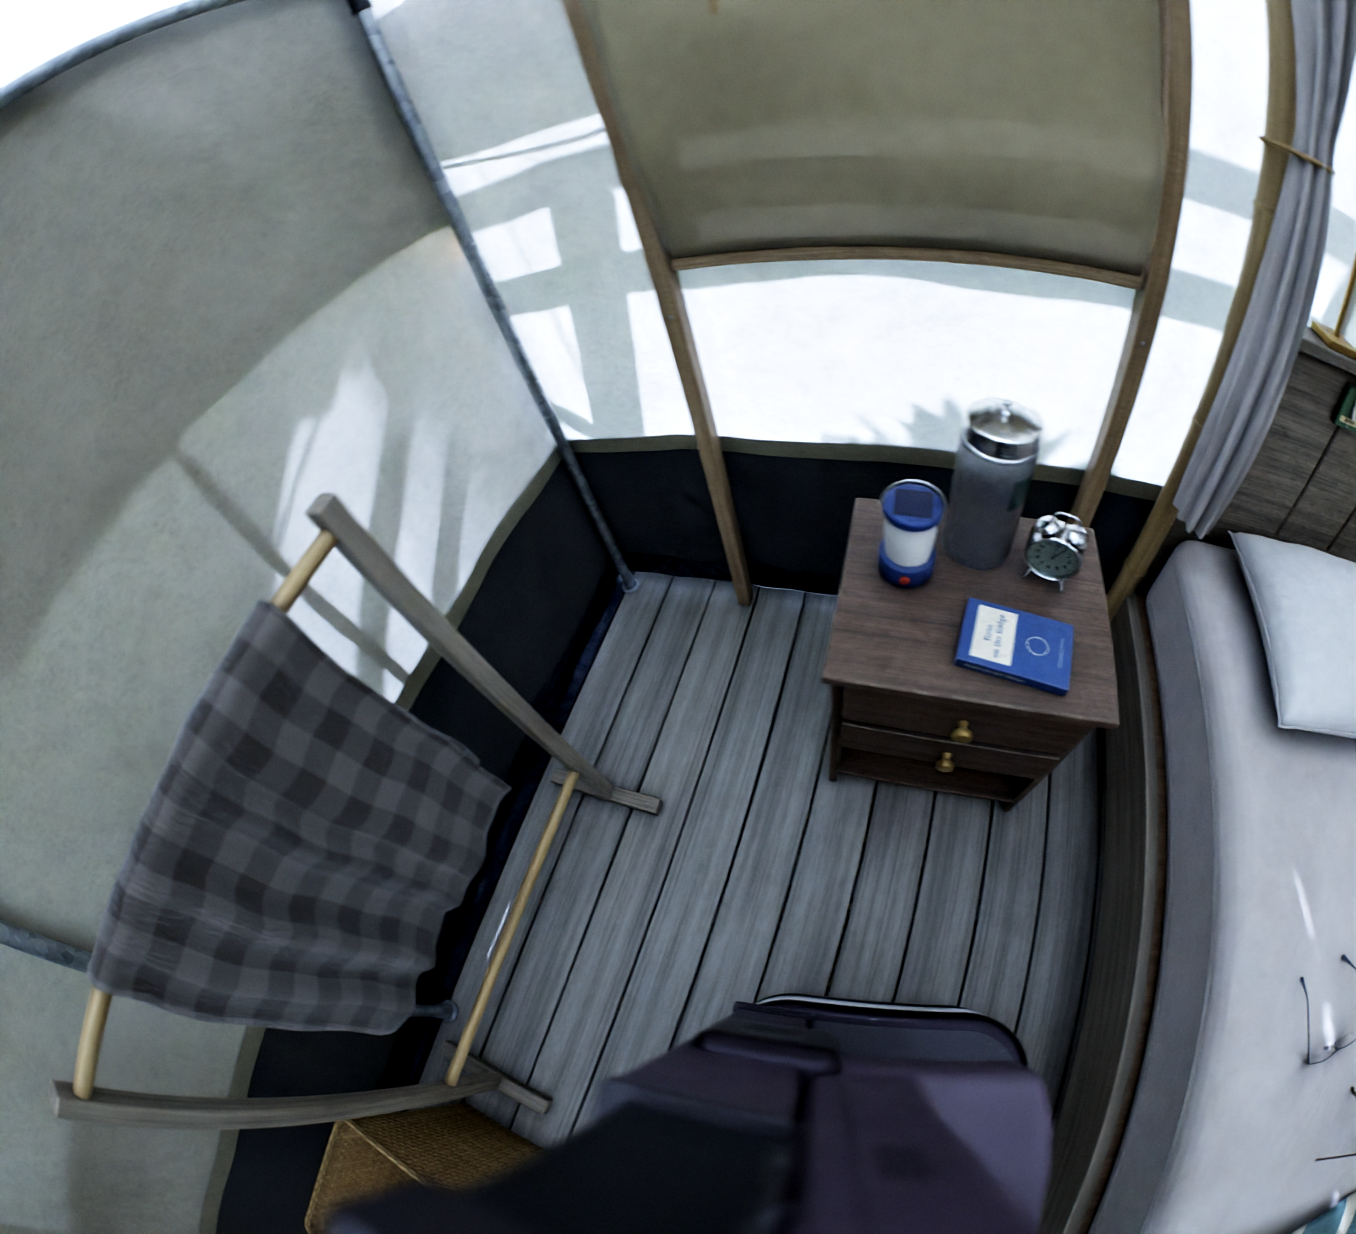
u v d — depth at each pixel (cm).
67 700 39.3
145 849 34.4
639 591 173.8
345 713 59.2
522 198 78.3
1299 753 47.3
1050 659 68.4
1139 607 91.7
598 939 115.4
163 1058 44.2
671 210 68.4
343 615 82.7
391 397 83.4
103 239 29.7
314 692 54.6
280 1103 45.7
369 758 63.2
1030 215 49.9
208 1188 40.5
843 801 120.9
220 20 24.2
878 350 86.5
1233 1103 26.7
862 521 94.4
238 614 63.6
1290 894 38.2
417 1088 73.4
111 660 45.5
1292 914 36.6
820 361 92.5
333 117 51.3
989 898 98.8
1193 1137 27.5
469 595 111.3
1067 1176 43.8
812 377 95.8
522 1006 108.8
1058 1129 54.8
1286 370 35.8
